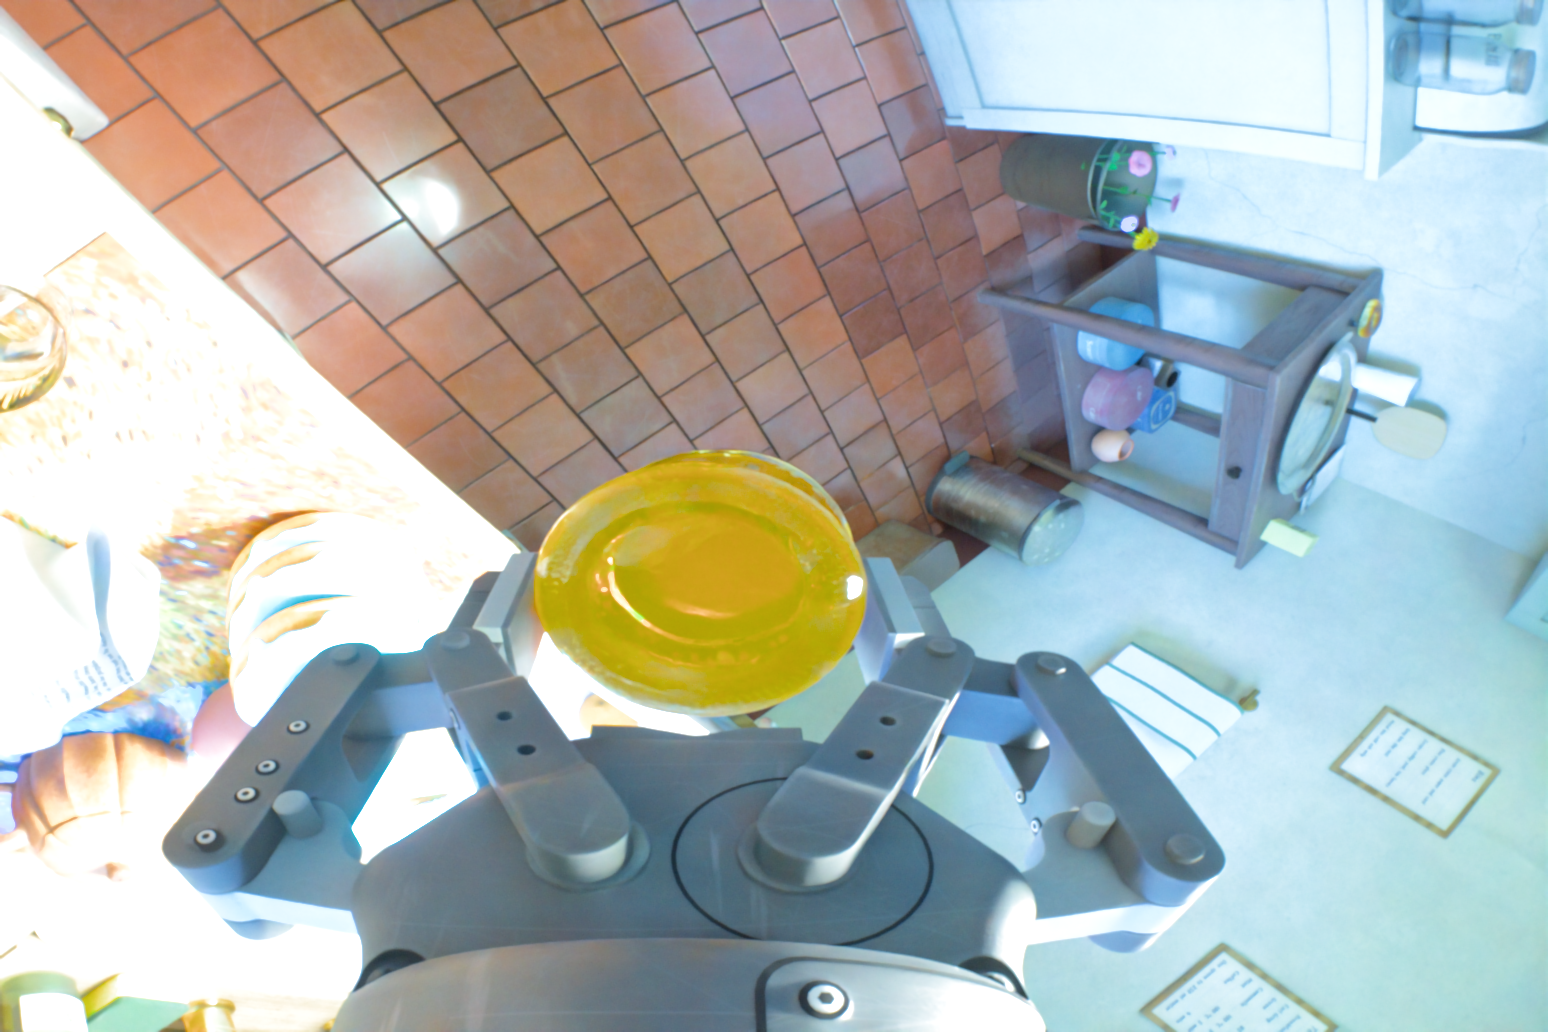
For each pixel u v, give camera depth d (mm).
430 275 1142
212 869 83
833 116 1312
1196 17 843
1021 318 1946
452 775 247
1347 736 1459
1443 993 1010
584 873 85
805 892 85
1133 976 1310
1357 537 1764
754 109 1229
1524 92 588
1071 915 87
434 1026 50
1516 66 565
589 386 1420
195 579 343
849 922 82
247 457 325
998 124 1324
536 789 92
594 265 1276
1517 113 710
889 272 1622
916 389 1894
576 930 80
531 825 86
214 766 350
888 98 1342
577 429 1464
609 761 108
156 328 271
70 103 500
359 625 286
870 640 157
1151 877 86
